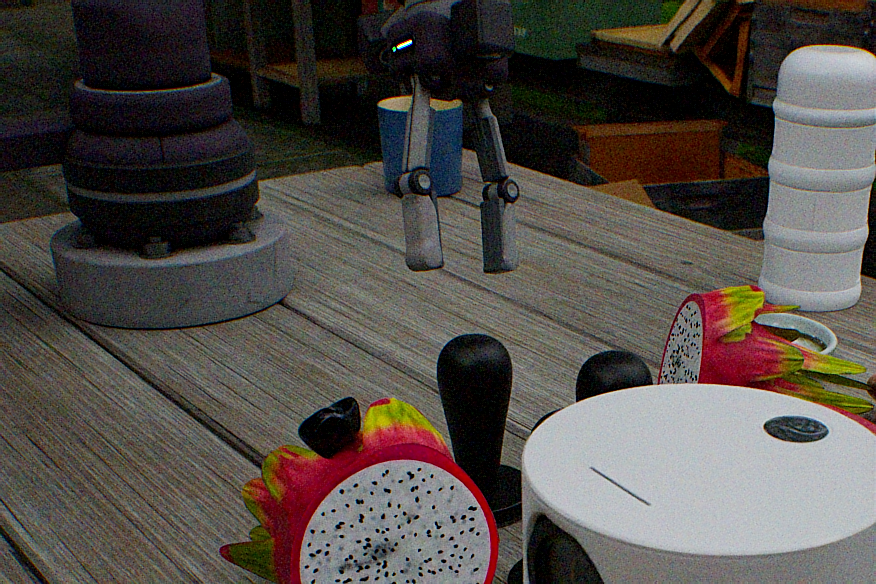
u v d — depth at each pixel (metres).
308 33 5.033
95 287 0.842
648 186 3.414
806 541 0.329
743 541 0.328
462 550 0.515
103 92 0.808
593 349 0.840
